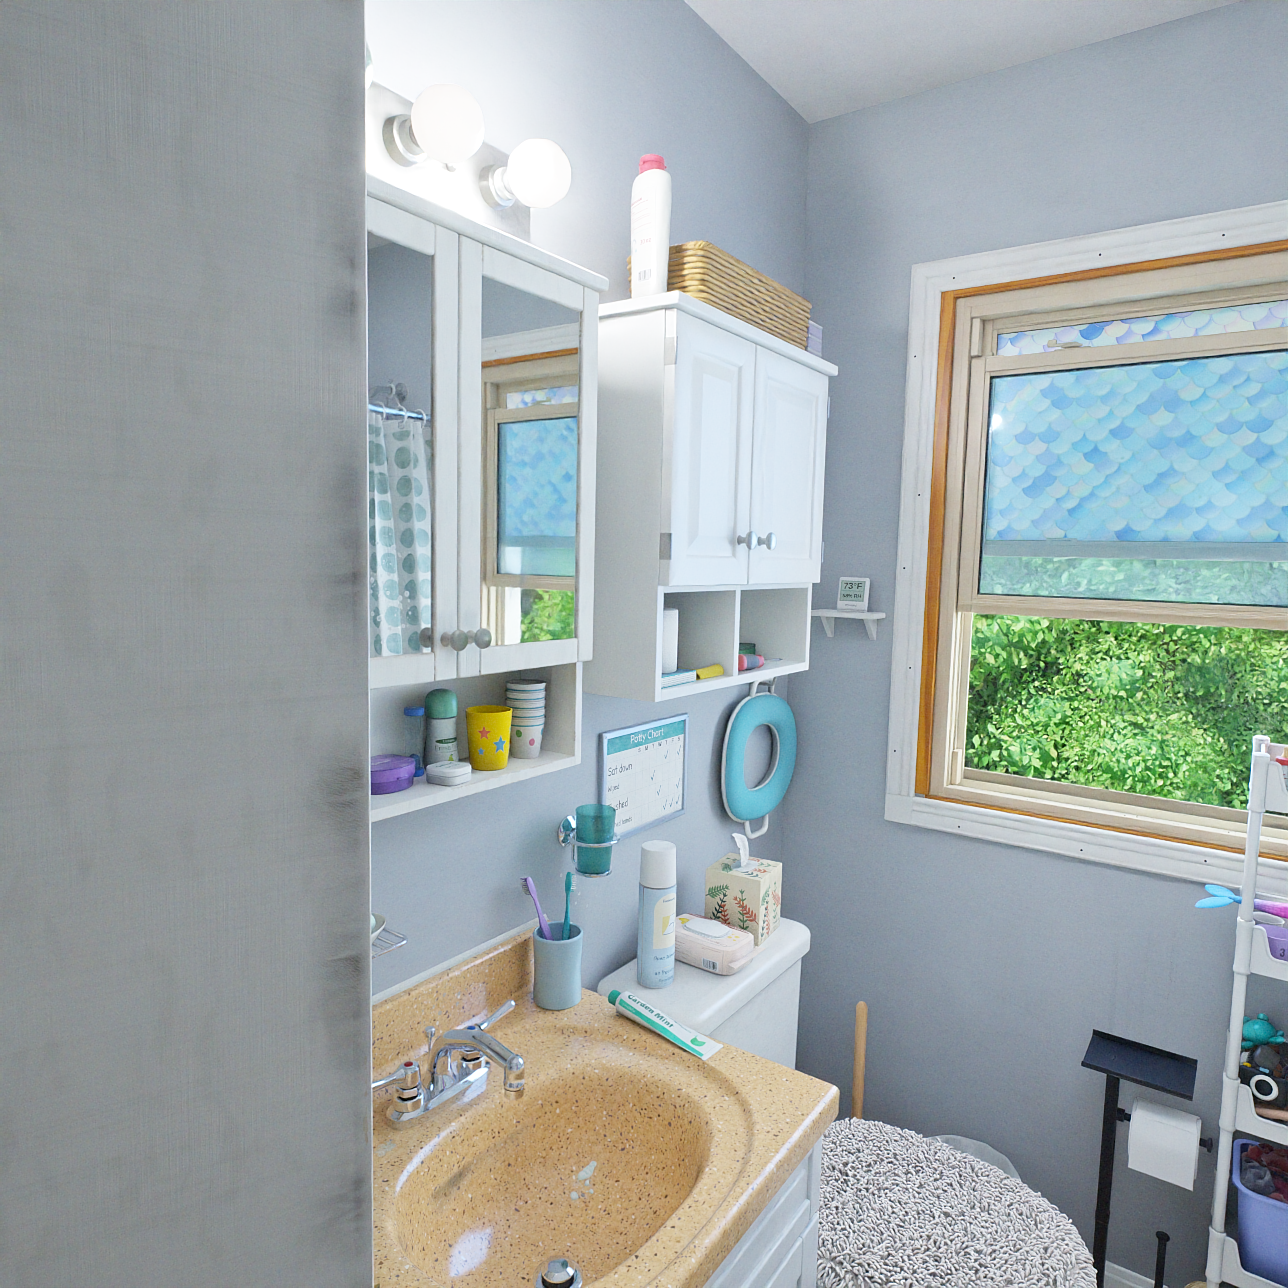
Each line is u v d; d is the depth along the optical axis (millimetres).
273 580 564
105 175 496
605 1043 1228
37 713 501
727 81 1667
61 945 518
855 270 1916
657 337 1287
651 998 1421
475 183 1131
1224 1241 1425
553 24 1274
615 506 1351
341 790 600
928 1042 1932
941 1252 1307
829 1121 1099
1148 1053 1583
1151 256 1587
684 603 1574
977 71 1732
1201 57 1535
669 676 1381
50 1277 531
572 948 1291
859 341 1921
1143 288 1619
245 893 572
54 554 499
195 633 542
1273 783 1349
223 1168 580
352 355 578
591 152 1363
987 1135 1870
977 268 1759
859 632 1963
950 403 1851
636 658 1347
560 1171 1128
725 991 1452
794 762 2031
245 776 565
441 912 1222
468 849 1256
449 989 1214
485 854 1285
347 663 595
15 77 470
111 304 503
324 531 578
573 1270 998
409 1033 1160
